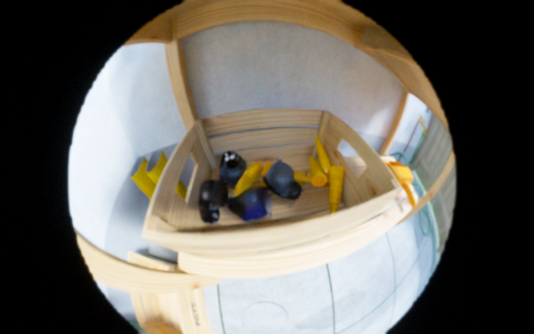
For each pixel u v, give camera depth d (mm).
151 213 105
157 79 194
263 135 336
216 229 265
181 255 225
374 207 103
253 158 399
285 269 213
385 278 220
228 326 205
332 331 133
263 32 157
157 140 383
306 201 305
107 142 172
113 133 200
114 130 202
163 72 185
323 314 219
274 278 357
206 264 218
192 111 302
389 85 202
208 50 183
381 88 238
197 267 211
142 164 322
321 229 101
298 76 284
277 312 259
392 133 393
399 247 291
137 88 173
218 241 89
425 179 417
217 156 369
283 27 138
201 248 107
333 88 305
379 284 216
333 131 292
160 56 128
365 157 194
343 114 389
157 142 390
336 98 336
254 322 229
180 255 224
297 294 305
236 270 214
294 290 317
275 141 358
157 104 268
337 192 258
